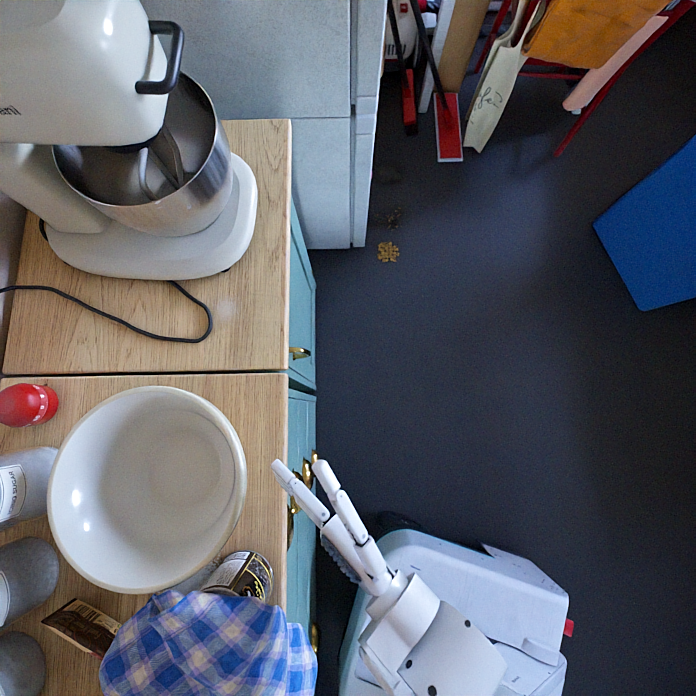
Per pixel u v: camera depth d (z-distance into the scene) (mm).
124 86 321
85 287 604
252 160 643
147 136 376
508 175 1627
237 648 395
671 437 1421
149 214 438
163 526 510
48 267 611
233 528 430
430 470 1406
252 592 442
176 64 335
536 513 1375
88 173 491
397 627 341
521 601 984
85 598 521
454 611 357
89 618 493
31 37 276
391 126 1676
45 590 506
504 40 1177
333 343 1497
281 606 517
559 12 984
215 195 476
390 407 1450
